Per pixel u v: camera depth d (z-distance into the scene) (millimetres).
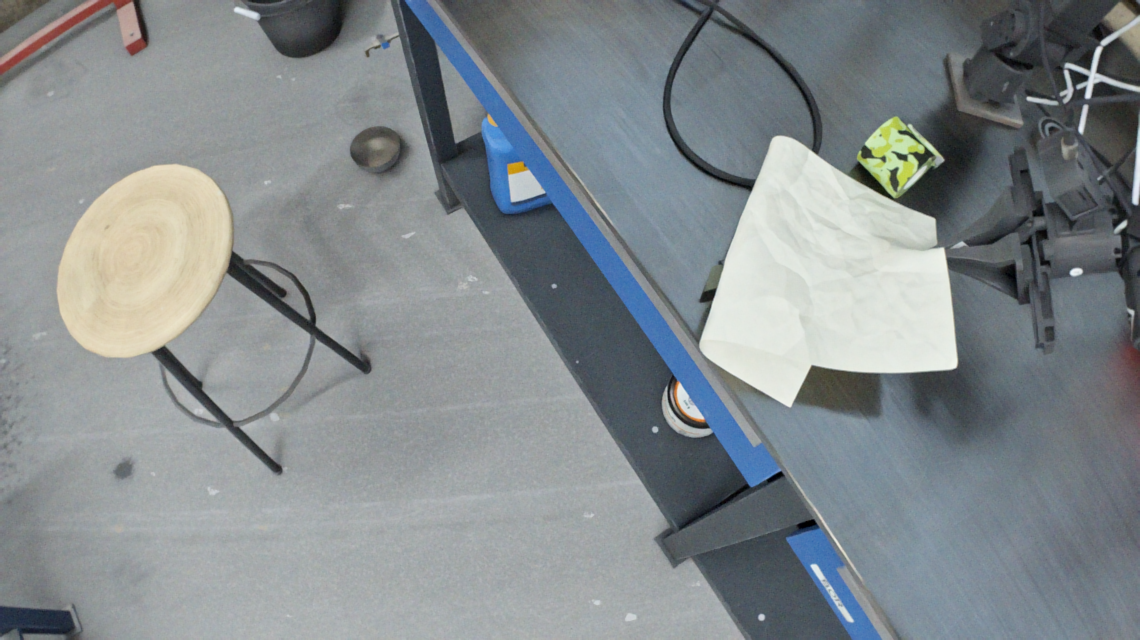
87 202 1613
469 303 1511
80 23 1908
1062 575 447
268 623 1235
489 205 1394
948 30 671
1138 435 491
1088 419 497
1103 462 482
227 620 1232
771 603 1104
